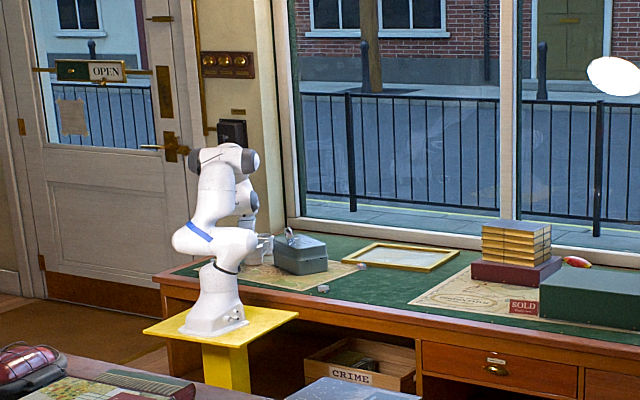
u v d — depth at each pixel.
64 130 4.864
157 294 4.836
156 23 4.363
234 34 4.164
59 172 4.939
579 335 3.044
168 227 4.683
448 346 3.255
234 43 4.177
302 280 3.684
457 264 3.821
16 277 5.304
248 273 3.794
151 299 4.866
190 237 3.191
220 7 4.161
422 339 3.299
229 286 3.235
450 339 3.243
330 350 3.818
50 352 2.529
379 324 3.369
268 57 4.193
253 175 4.326
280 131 4.328
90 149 4.803
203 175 3.208
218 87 4.285
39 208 5.089
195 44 4.261
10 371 2.404
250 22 4.106
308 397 2.059
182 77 4.376
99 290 5.036
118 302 4.990
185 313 3.408
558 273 3.270
